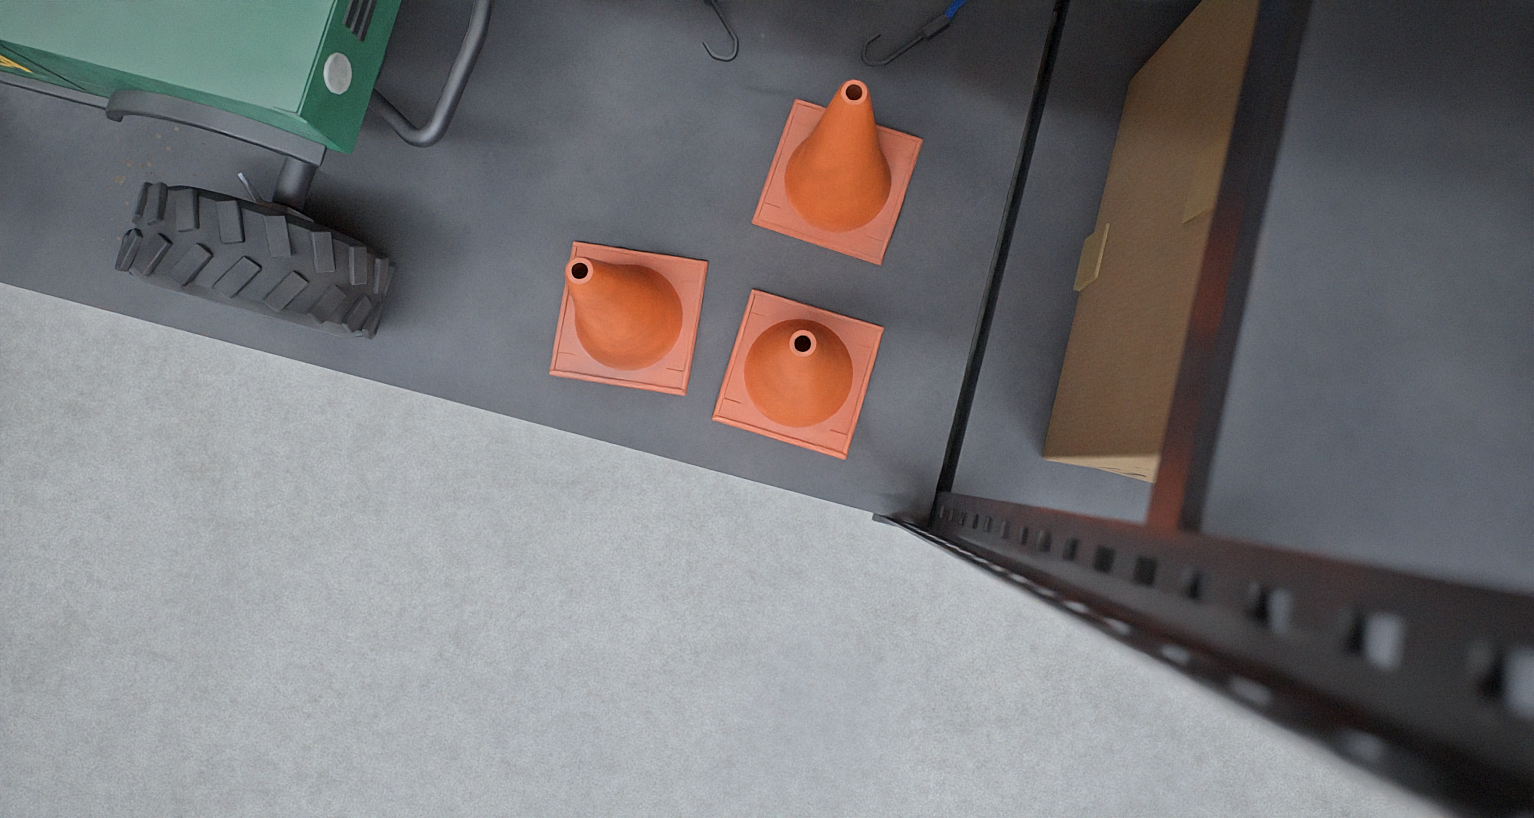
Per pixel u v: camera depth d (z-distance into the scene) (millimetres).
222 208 571
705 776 762
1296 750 758
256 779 767
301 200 659
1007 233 766
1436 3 308
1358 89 305
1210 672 205
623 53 763
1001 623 773
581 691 771
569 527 787
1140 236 605
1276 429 293
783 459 722
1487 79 305
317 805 764
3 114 763
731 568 781
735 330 734
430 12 769
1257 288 298
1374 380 294
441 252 745
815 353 552
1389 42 307
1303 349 296
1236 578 242
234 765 768
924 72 757
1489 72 305
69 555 790
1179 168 567
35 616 785
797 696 768
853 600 777
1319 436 292
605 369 728
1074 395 667
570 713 769
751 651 773
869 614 775
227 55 516
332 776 766
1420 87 305
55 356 810
